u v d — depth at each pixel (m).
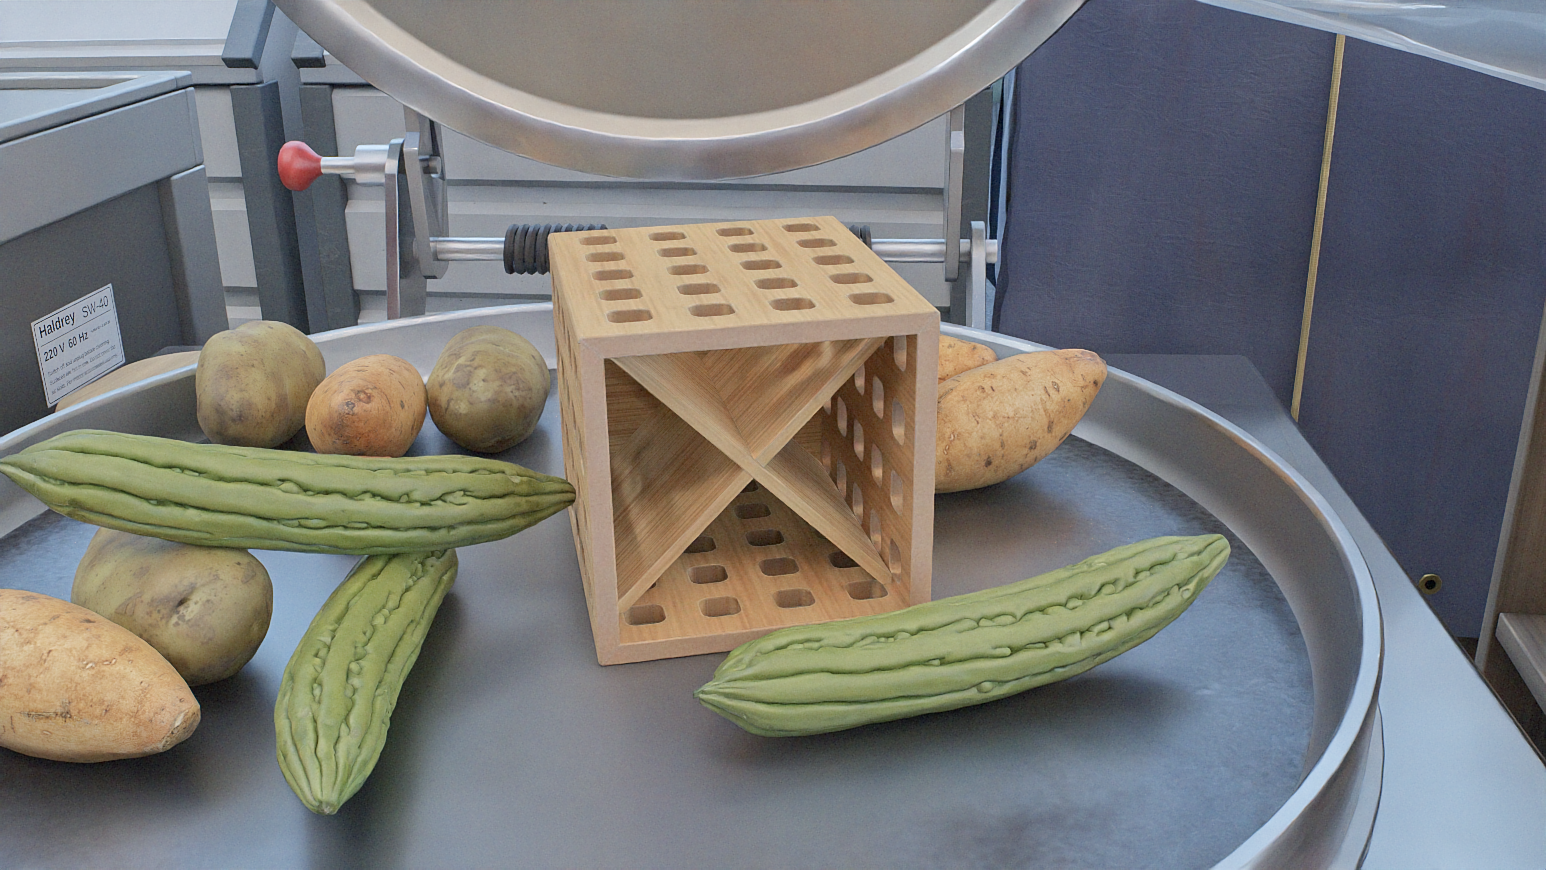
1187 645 0.507
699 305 0.486
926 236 1.476
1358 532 0.615
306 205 1.639
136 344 0.936
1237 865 0.344
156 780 0.437
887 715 0.448
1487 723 0.477
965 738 0.456
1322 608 0.514
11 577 0.564
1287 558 0.554
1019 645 0.458
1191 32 1.380
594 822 0.417
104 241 0.894
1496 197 1.396
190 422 0.698
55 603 0.443
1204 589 0.546
